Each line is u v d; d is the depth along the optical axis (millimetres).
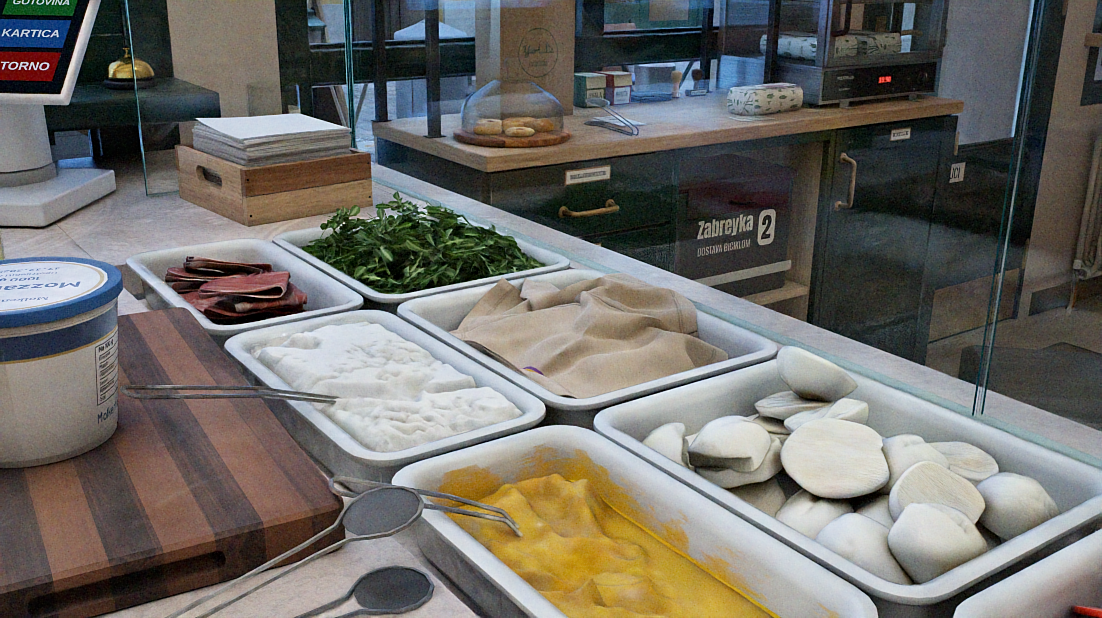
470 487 802
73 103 1675
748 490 821
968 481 752
